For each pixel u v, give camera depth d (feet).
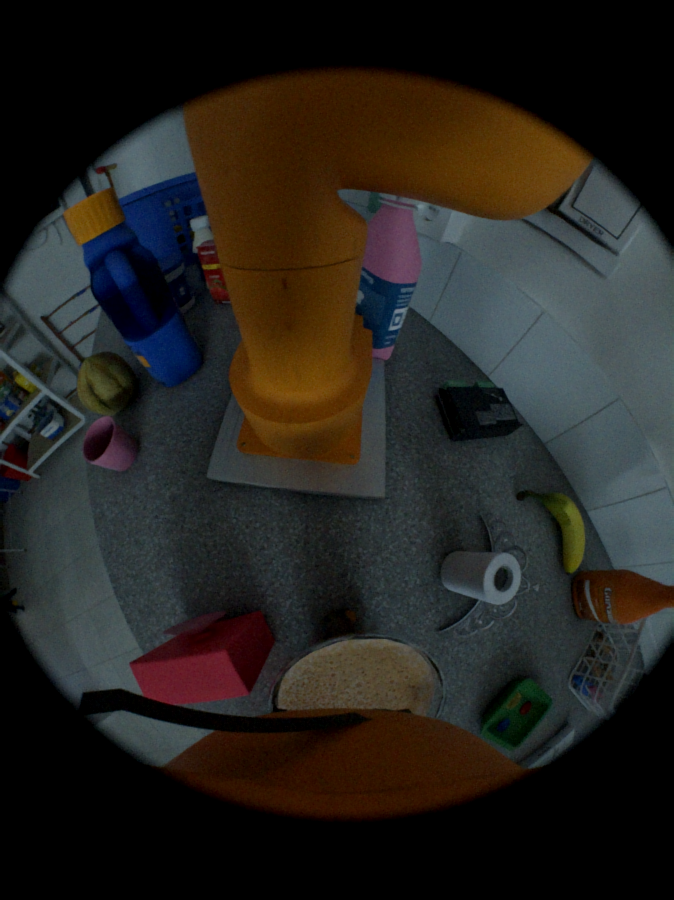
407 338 1.124
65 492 2.836
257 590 0.599
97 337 0.968
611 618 0.408
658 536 0.432
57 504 2.674
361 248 0.281
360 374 0.595
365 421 0.822
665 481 0.400
